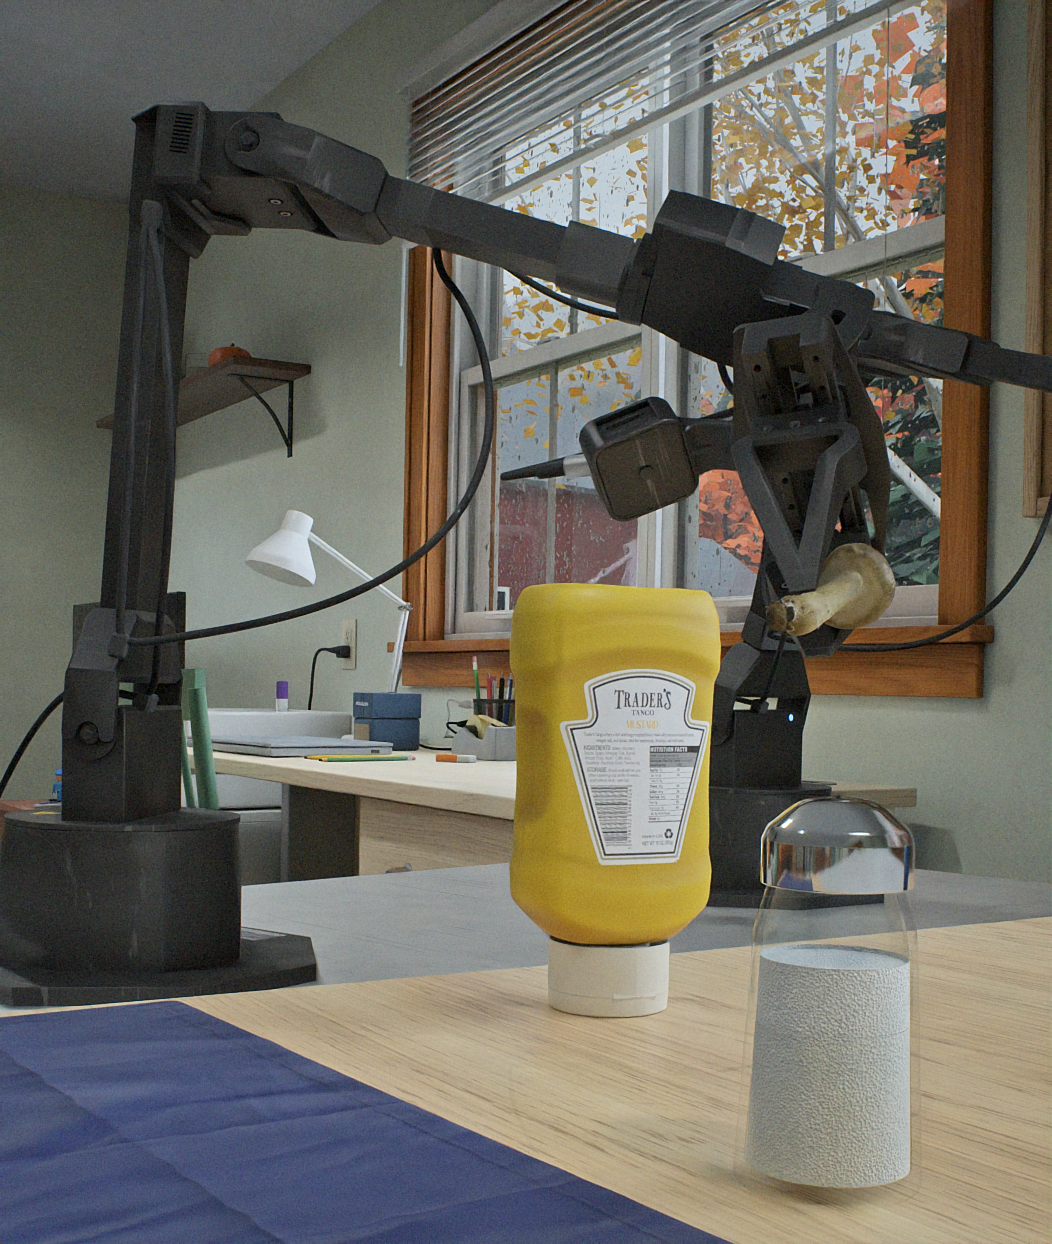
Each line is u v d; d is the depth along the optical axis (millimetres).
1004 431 1901
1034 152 1829
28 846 767
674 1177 346
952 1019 519
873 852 325
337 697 3554
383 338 3360
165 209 772
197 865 778
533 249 763
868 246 2181
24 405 4742
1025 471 1846
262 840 3082
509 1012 520
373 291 3403
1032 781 1865
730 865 1131
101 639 777
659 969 521
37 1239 295
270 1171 341
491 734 2472
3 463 4716
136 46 3640
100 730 765
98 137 4272
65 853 756
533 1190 332
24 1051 443
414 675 3198
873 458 689
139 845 760
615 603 506
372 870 2002
